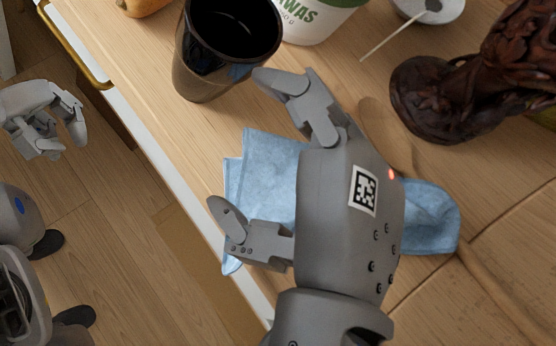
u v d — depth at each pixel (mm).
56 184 1290
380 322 175
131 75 404
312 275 197
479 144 377
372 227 188
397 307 331
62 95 568
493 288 324
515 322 320
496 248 345
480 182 365
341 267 186
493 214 355
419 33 420
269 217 348
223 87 341
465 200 359
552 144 377
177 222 1228
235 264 329
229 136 383
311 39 398
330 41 417
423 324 325
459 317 326
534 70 282
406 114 378
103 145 1328
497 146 377
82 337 580
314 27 378
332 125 210
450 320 326
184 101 395
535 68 278
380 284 190
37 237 657
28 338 453
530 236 348
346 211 186
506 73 297
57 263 1216
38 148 545
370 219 188
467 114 345
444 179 366
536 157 372
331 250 190
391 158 366
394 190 209
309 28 381
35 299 470
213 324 1150
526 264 340
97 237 1238
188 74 346
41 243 1198
